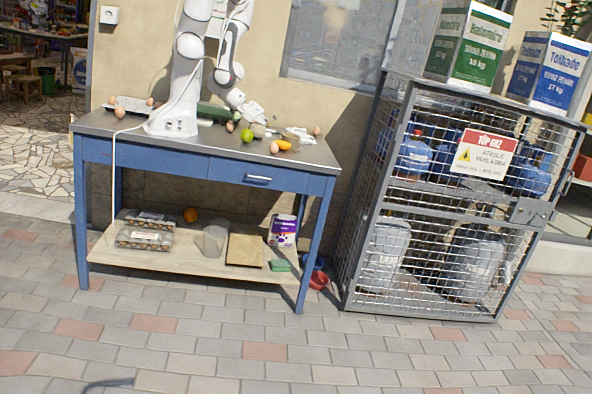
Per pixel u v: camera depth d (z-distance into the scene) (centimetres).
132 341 147.4
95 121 143.5
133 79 184.0
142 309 165.0
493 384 164.0
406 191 224.8
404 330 189.4
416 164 163.5
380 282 195.6
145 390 128.7
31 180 246.5
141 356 141.8
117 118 152.8
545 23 191.2
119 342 145.2
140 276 184.9
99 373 129.2
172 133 146.2
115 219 194.9
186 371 140.6
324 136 205.7
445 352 179.8
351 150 210.7
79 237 155.6
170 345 150.3
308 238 231.2
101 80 182.4
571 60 156.7
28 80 393.4
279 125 200.7
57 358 129.5
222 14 170.1
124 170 202.2
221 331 163.8
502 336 199.1
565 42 153.7
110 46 176.4
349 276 188.1
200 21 135.4
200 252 183.9
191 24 137.1
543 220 179.8
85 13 818.4
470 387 160.6
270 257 192.5
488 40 150.8
